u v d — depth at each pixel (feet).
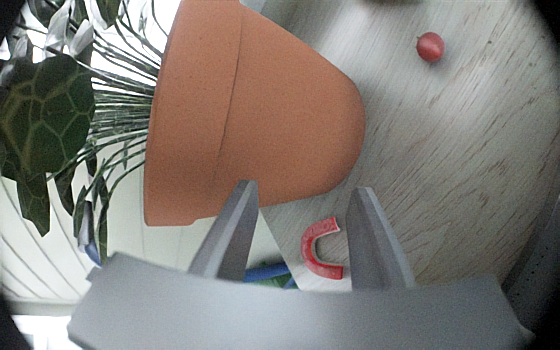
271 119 0.360
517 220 0.258
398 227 0.501
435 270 0.399
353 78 0.638
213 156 0.307
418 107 0.466
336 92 0.485
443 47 0.343
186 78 0.247
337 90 0.490
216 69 0.267
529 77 0.227
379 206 0.257
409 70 0.478
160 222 0.374
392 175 0.528
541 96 0.211
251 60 0.314
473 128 0.350
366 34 0.585
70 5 0.201
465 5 0.313
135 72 0.388
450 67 0.383
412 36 0.457
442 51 0.344
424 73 0.443
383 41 0.537
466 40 0.335
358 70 0.621
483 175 0.331
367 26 0.579
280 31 0.399
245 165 0.369
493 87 0.301
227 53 0.273
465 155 0.368
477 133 0.343
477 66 0.325
